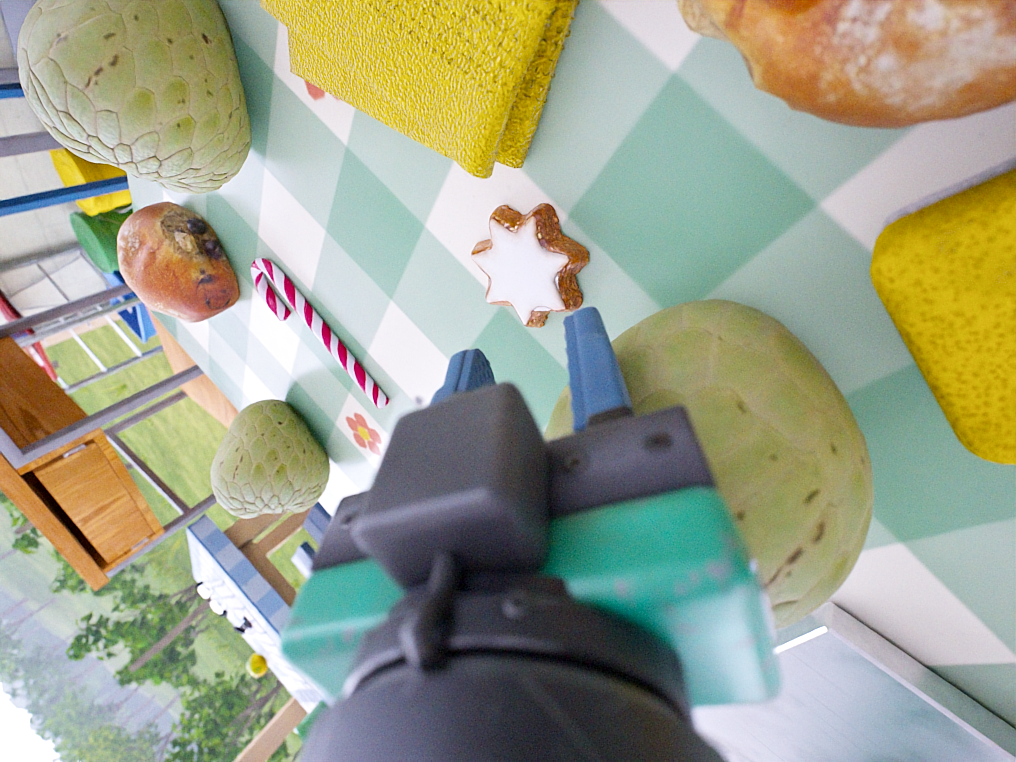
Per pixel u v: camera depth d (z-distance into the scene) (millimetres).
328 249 310
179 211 381
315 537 1759
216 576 1517
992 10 78
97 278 2485
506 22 155
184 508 1387
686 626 64
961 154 125
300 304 349
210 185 280
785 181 150
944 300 115
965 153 124
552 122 184
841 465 124
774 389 129
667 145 164
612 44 159
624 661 58
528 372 257
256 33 254
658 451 80
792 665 225
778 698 241
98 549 1176
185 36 225
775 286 166
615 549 68
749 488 122
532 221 199
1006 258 105
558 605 61
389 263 281
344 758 50
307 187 292
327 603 83
